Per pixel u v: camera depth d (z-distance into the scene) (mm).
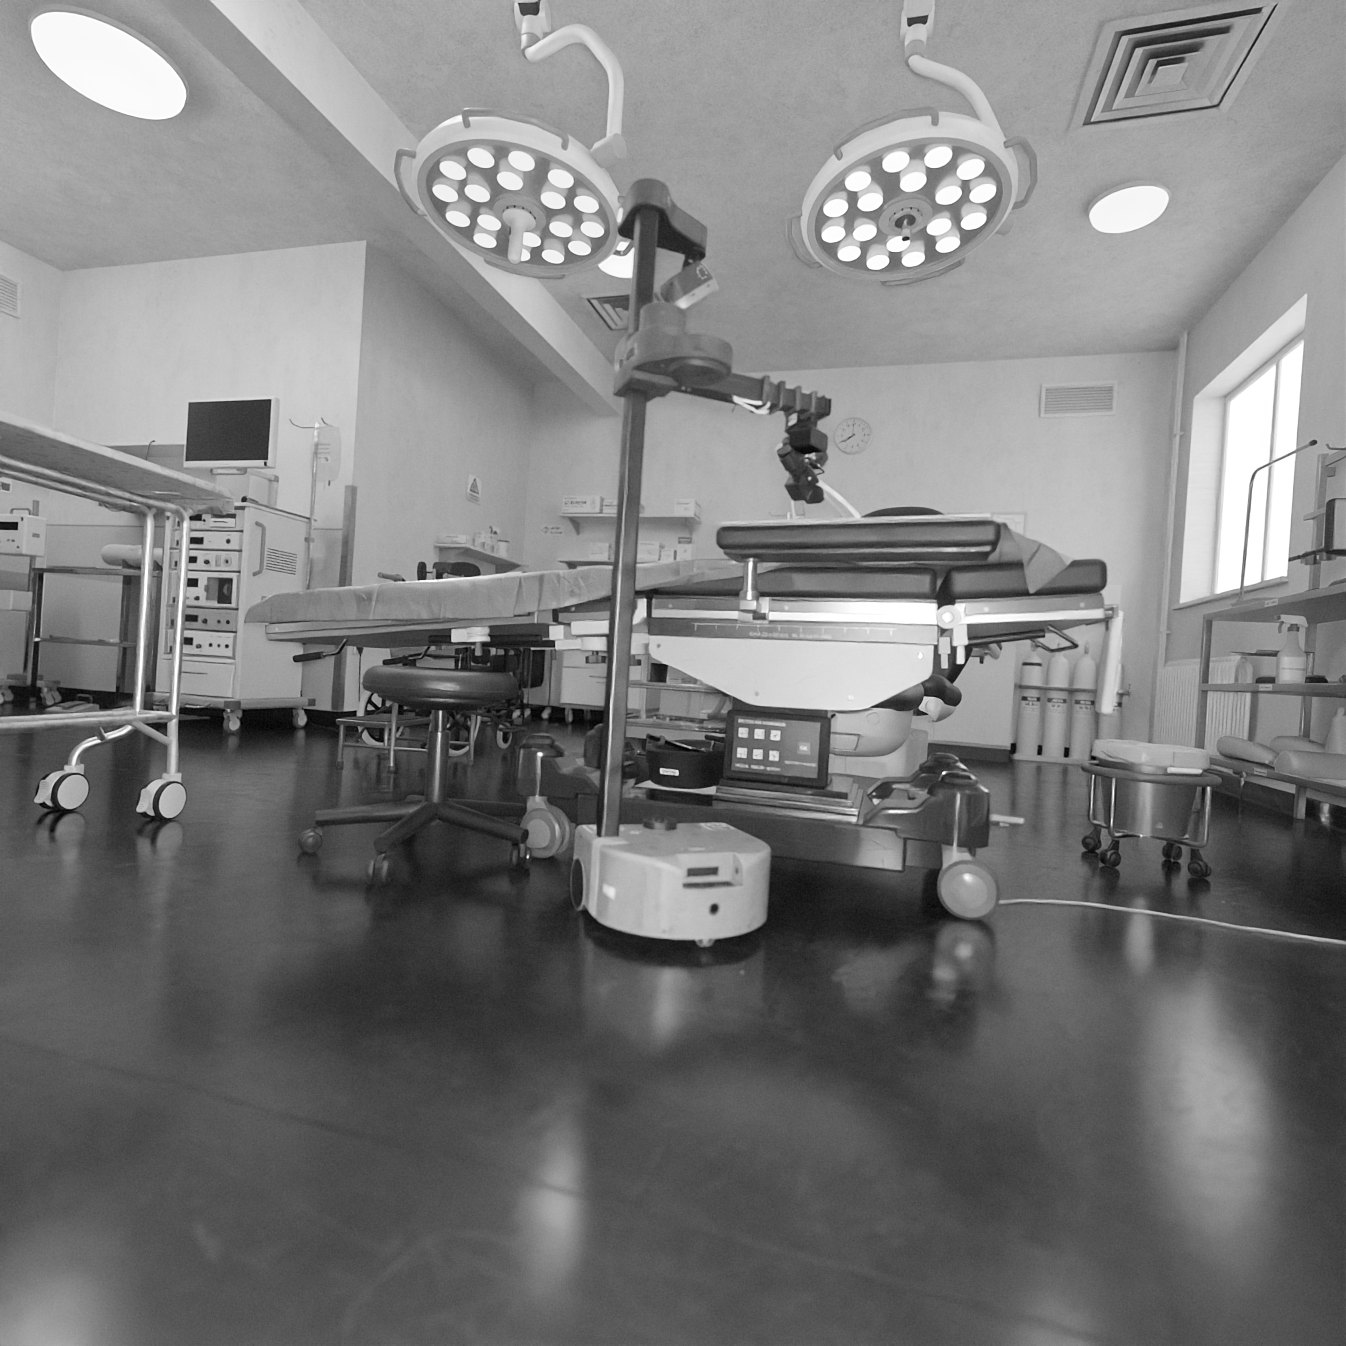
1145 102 3233
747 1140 807
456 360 5720
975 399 5878
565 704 6176
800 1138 817
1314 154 3512
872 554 1545
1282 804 3629
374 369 4850
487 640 1980
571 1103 854
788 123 3494
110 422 5263
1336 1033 1181
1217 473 5038
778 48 3087
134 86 3400
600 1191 716
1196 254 4328
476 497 6093
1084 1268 662
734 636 1774
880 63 3131
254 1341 544
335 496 4746
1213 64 3031
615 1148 780
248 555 4102
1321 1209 764
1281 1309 635
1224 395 5016
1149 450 5547
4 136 3982
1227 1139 873
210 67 3399
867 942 1441
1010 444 5804
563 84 3348
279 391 4876
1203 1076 1015
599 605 1848
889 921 1577
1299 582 3613
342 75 3269
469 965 1216
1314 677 3034
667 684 3892
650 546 6320
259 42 2859
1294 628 2860
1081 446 5669
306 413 4816
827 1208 713
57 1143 740
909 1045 1042
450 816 1847
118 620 5214
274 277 4901
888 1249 667
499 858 1877
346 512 4719
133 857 1700
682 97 3378
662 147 3705
